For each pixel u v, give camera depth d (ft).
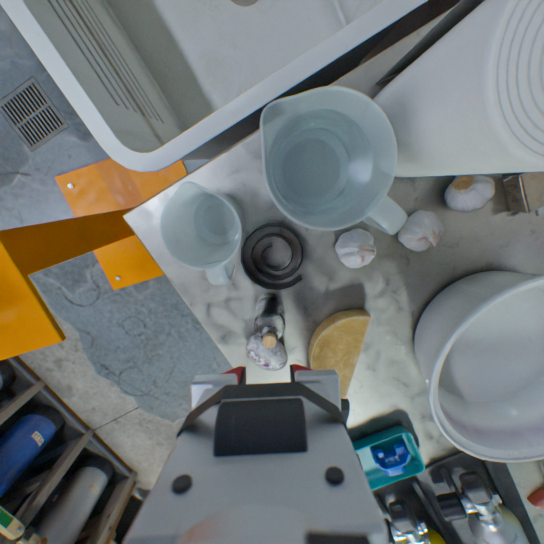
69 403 5.039
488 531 1.553
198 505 0.268
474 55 0.493
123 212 3.358
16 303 1.537
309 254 1.265
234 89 2.092
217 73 2.059
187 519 0.254
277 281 1.300
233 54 2.026
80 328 4.592
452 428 1.167
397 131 0.824
